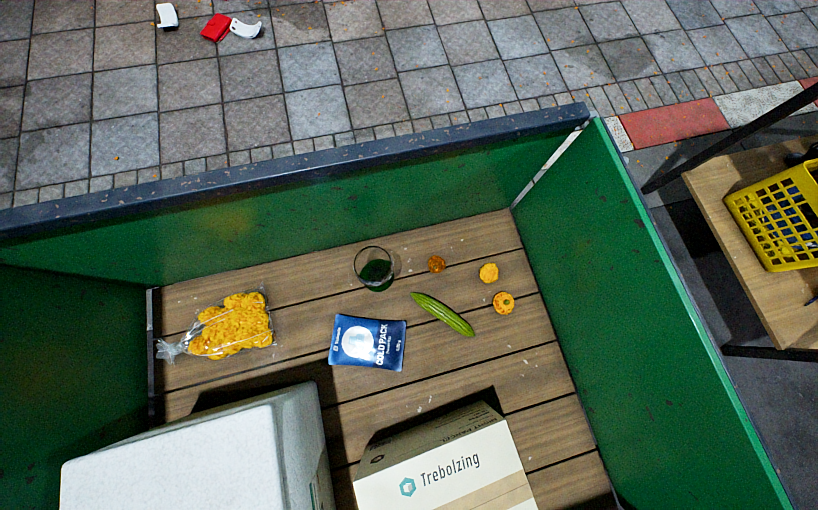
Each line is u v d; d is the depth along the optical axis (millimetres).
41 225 363
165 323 669
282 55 1435
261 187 406
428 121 1377
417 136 420
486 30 1555
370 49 1476
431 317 706
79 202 366
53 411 459
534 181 1318
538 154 543
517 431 649
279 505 393
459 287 730
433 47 1502
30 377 441
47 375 462
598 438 639
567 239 584
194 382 640
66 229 395
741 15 1699
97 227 409
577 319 613
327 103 1373
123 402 571
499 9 1602
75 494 383
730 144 976
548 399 671
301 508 445
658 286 409
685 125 1451
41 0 1446
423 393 659
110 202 368
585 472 634
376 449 583
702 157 1064
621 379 525
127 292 636
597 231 499
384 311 704
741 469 356
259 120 1327
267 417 419
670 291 393
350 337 659
